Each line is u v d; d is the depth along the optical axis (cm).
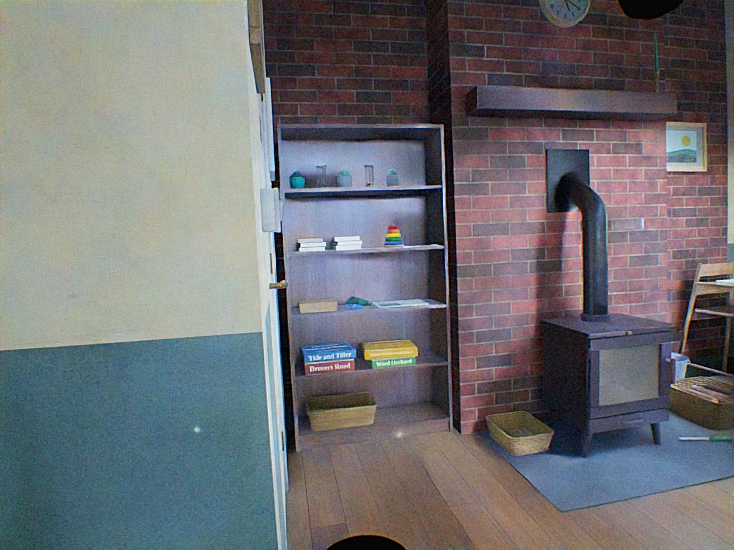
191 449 68.2
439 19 252.2
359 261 274.0
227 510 69.8
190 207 65.8
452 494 198.0
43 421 64.0
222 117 65.8
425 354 278.2
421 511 186.5
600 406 216.2
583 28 255.6
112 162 63.4
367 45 268.0
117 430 66.0
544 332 250.6
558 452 229.8
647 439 237.5
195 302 66.9
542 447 230.2
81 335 64.2
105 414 65.5
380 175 272.8
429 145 268.4
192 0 63.9
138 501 67.2
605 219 233.8
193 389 67.7
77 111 62.1
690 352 326.9
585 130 260.1
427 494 199.0
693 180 317.4
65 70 61.4
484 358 257.8
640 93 247.5
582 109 241.3
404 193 269.8
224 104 65.7
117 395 65.7
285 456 204.9
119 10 62.2
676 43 307.5
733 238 321.9
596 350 213.5
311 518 184.9
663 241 275.2
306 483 212.9
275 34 257.8
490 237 253.4
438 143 253.4
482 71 246.0
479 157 249.0
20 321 62.5
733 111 314.6
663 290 277.6
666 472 203.4
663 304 278.3
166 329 66.4
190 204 65.8
